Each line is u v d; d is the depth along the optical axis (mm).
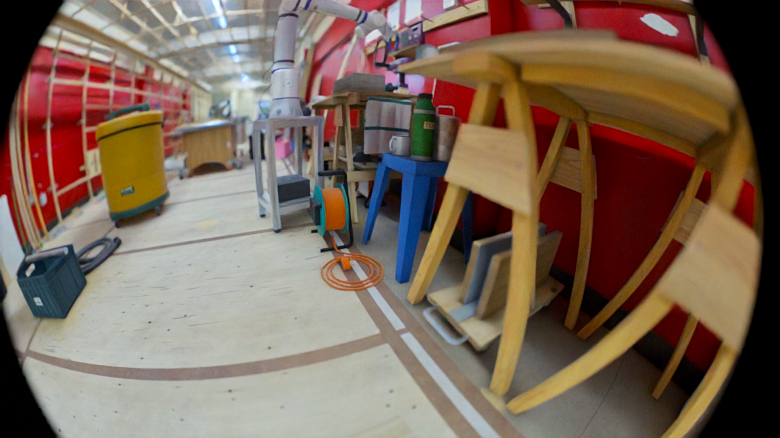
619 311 568
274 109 1176
